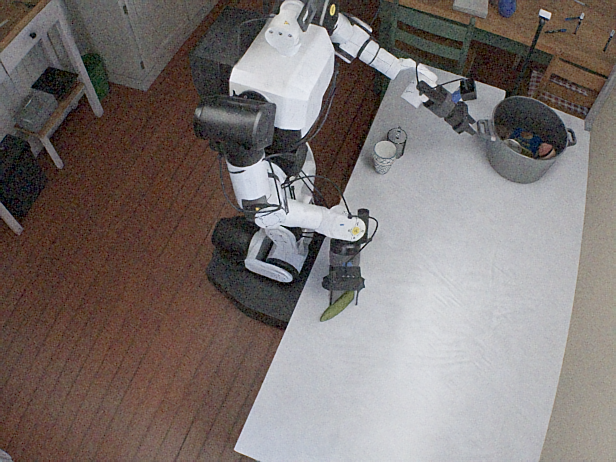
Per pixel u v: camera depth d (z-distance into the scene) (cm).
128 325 232.2
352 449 139.1
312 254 231.0
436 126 194.9
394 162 186.6
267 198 130.1
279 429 142.2
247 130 108.1
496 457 136.2
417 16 204.7
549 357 150.5
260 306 219.3
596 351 126.2
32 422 207.5
